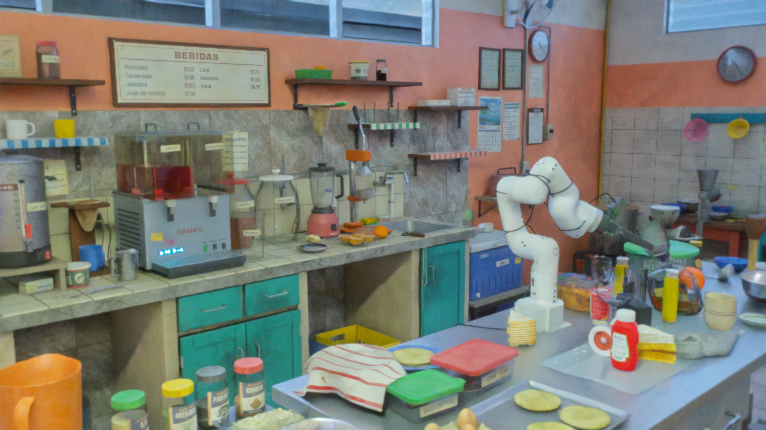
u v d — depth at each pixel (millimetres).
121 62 3083
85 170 3050
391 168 4317
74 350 3106
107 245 3136
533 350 1947
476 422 1417
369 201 4198
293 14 5821
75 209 2771
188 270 2822
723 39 5159
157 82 3206
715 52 5210
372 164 4204
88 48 3002
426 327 3786
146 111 3207
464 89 4472
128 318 3019
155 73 3195
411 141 4411
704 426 1692
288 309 3166
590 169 5922
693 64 5339
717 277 2730
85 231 2939
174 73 3257
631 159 5797
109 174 3124
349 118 4040
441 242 3783
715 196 4882
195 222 2995
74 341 3101
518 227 2192
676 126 5487
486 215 5020
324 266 3238
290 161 3789
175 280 2773
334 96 3947
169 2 5078
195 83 3335
